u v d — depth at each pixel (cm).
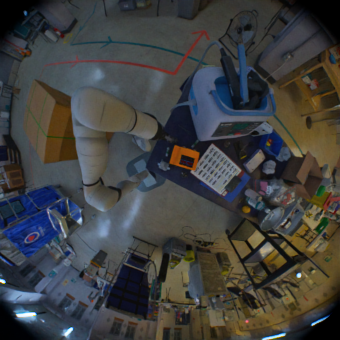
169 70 89.2
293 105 74.9
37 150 46.2
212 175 47.0
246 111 19.1
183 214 143.2
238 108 21.0
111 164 131.4
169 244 155.6
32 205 80.9
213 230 148.7
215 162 45.0
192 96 32.5
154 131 24.0
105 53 81.4
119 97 103.7
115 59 85.6
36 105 34.9
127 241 180.9
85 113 8.4
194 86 25.3
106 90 101.2
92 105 8.4
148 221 154.4
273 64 49.1
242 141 41.6
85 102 7.7
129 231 168.7
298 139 88.2
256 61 66.8
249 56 66.6
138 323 296.4
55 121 42.2
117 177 136.3
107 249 209.5
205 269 114.4
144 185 102.2
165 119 108.4
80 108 7.7
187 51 77.8
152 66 88.5
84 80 96.0
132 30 67.1
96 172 17.5
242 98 18.1
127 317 317.8
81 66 87.4
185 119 42.0
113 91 101.4
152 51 80.9
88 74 92.9
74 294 290.1
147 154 92.5
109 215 162.2
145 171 92.2
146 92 100.2
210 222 143.8
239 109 20.9
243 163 44.6
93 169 16.4
